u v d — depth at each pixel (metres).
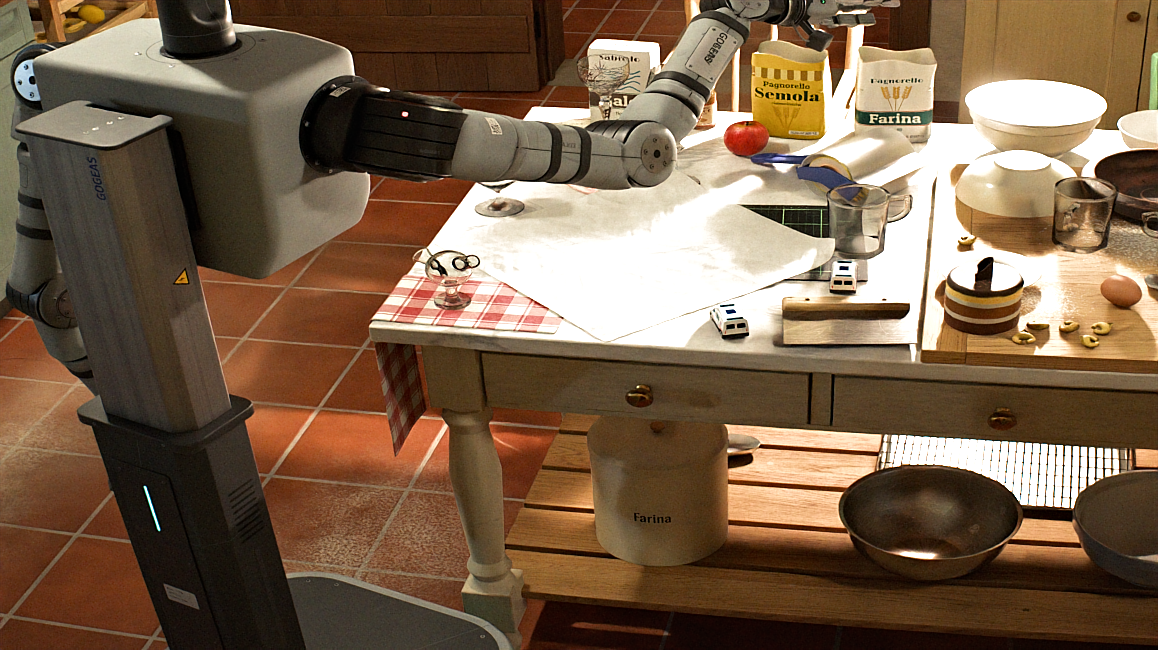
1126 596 2.319
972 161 2.459
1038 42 4.131
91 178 1.527
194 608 1.827
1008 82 2.531
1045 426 1.997
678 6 5.609
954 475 2.482
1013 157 2.279
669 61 1.976
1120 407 1.963
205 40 1.628
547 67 4.913
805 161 2.329
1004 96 2.496
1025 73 4.183
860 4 2.126
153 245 1.571
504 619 2.349
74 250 1.598
